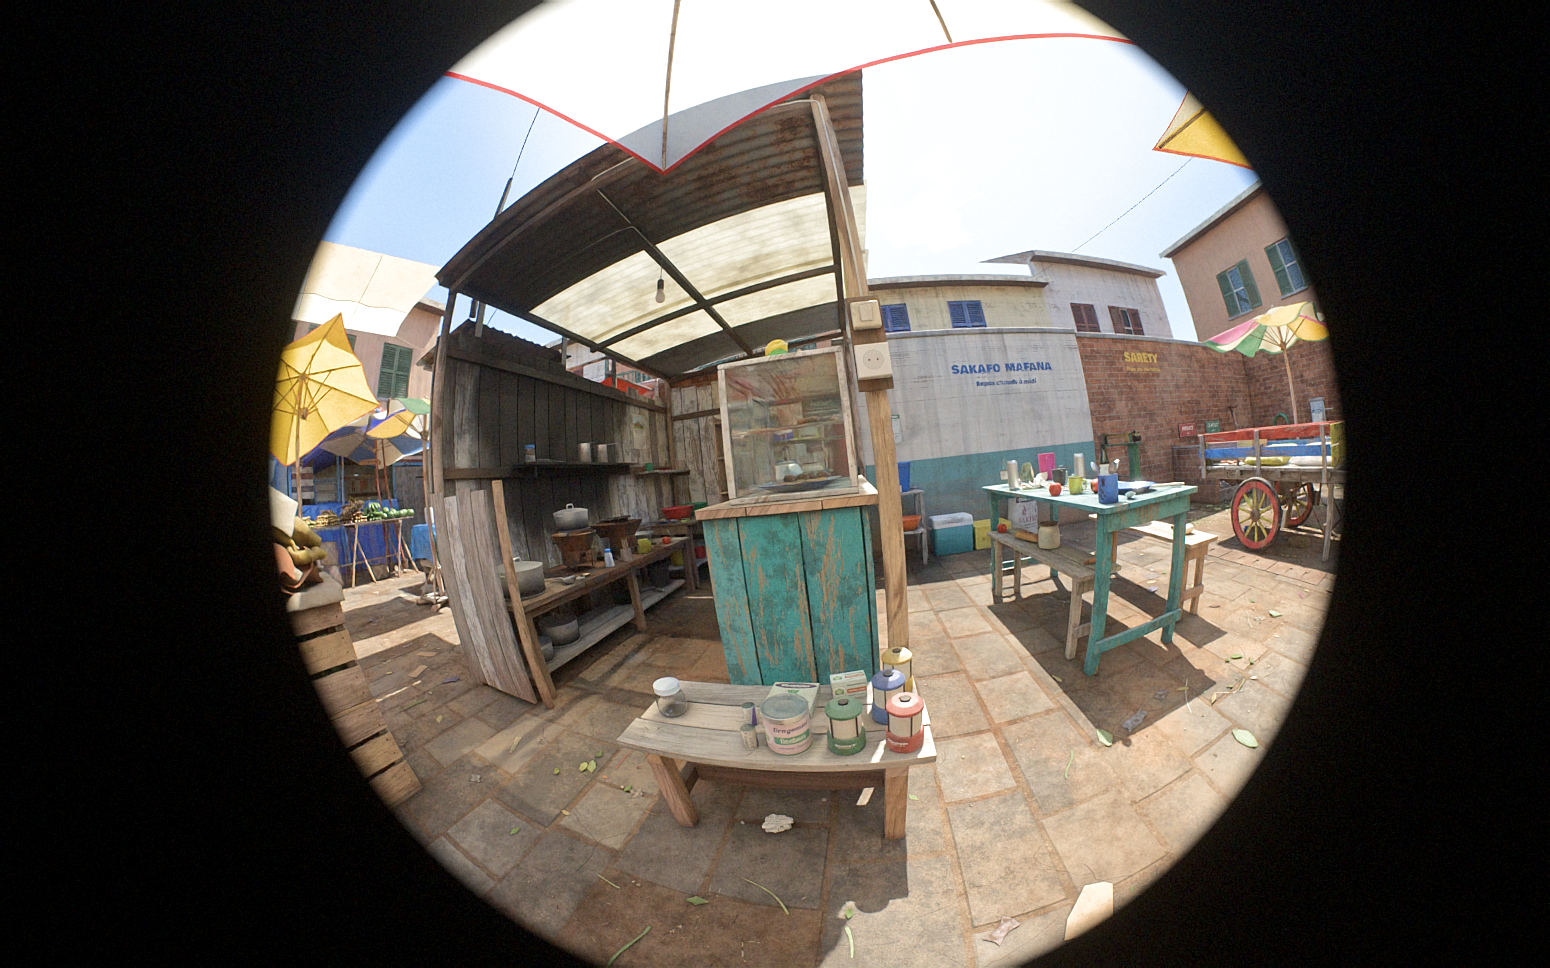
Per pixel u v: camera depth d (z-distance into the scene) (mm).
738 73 617
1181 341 3296
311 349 793
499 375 1724
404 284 1250
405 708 740
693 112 752
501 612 1137
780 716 639
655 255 1818
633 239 1607
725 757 630
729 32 471
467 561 1163
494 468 1661
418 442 4127
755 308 3015
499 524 1167
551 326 2130
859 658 1012
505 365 1749
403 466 4325
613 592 2745
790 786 758
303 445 1062
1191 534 1141
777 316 3251
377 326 1378
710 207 1607
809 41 513
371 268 886
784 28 467
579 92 515
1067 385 3632
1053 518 2231
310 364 846
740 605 1052
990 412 3766
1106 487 1061
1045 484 1805
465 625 1187
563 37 300
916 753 588
